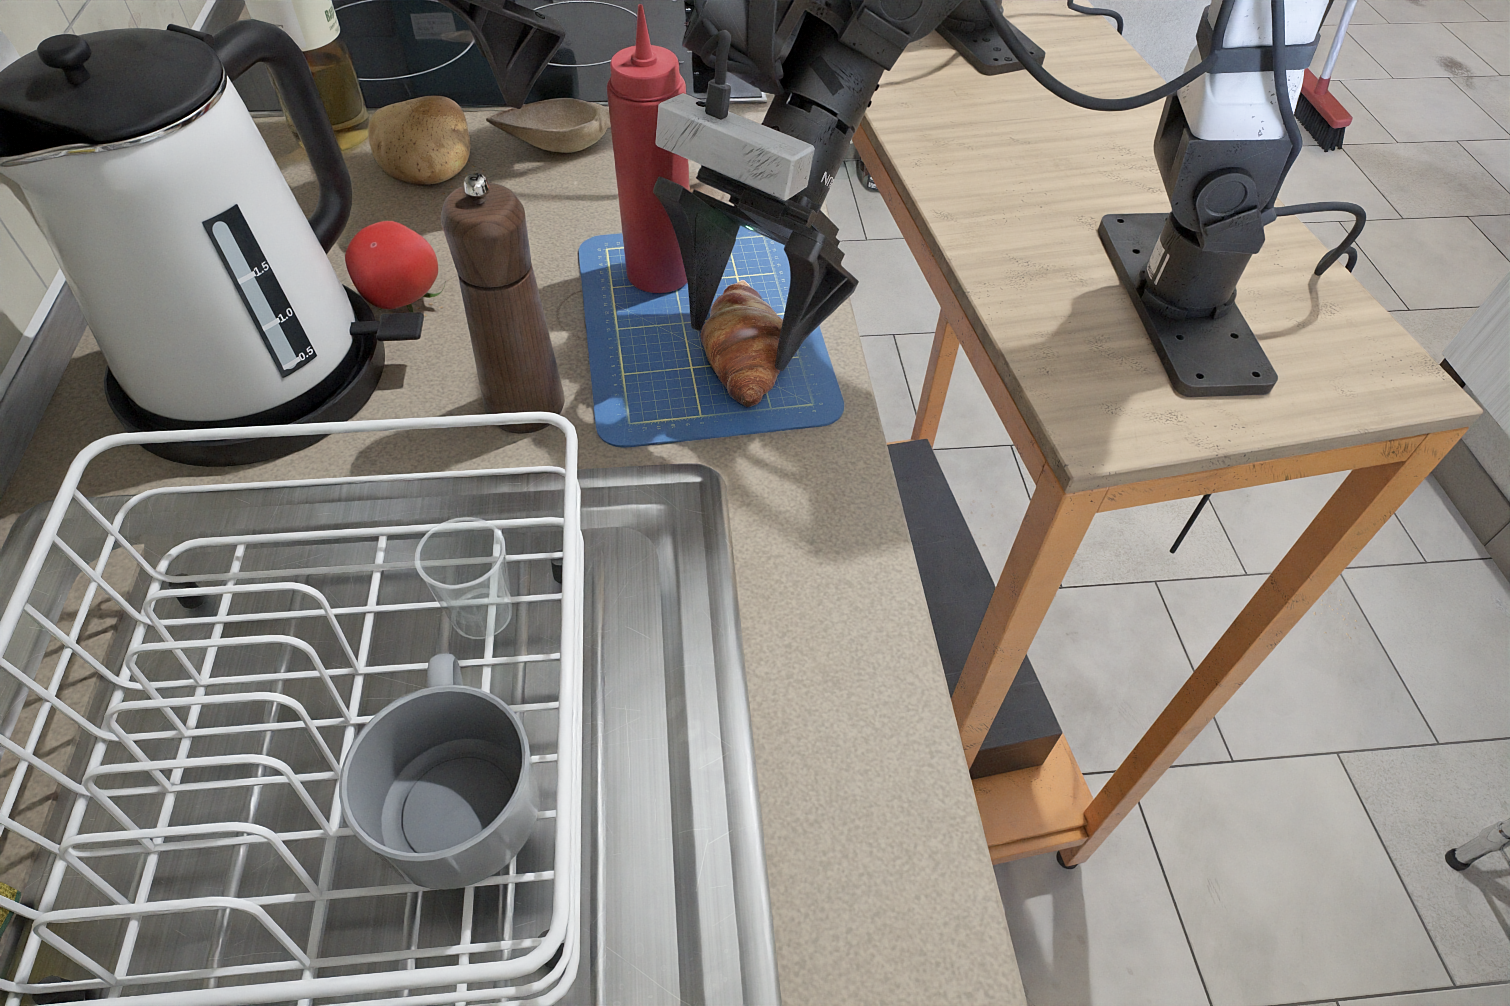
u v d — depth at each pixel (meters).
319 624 0.569
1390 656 1.630
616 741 0.528
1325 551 0.784
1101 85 0.924
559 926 0.361
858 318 2.139
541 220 0.814
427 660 0.556
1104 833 1.283
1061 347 0.690
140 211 0.518
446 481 0.629
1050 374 0.672
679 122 0.538
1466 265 2.310
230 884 0.473
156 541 0.598
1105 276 0.742
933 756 0.522
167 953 0.456
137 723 0.528
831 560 0.602
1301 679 1.598
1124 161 0.843
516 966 0.352
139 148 0.500
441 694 0.448
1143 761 1.118
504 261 0.557
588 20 1.028
